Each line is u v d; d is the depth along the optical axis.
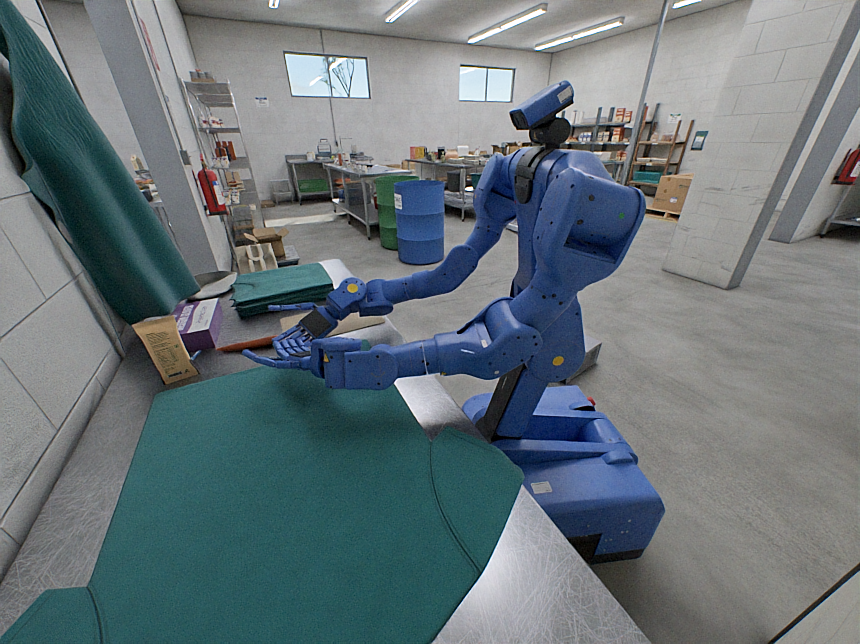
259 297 1.138
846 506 1.315
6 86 0.771
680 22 6.613
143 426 0.715
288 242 4.787
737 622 1.011
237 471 0.608
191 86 3.781
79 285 0.853
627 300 2.947
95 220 0.873
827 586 1.088
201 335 0.950
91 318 0.869
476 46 8.351
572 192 0.514
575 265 0.560
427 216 3.582
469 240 0.973
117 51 2.142
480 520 0.523
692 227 3.238
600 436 1.181
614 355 2.225
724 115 2.840
